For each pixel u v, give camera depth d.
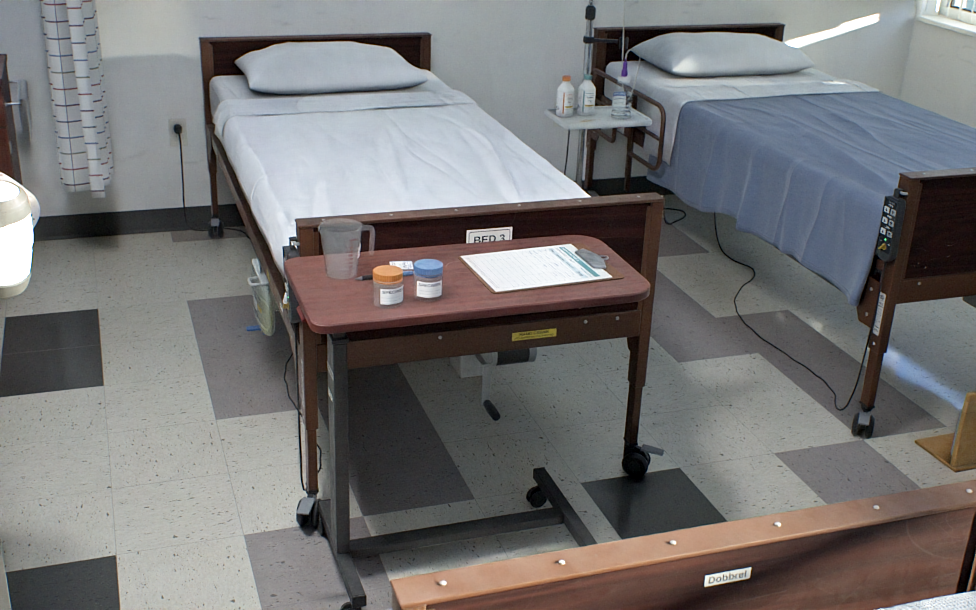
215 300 4.273
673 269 4.732
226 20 4.647
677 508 3.140
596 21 5.157
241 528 2.979
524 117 5.228
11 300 4.203
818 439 3.512
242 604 2.705
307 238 2.685
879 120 4.256
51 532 2.933
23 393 3.580
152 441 3.351
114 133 4.681
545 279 2.569
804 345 4.117
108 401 3.555
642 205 2.948
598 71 4.942
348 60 4.343
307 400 2.853
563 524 3.050
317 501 2.971
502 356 3.077
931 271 3.365
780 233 3.834
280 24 4.721
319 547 2.917
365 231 2.732
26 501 3.053
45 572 2.786
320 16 4.760
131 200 4.810
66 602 2.688
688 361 3.963
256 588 2.760
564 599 1.523
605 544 1.561
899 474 3.346
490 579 1.482
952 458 3.368
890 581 1.715
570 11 5.099
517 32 5.059
